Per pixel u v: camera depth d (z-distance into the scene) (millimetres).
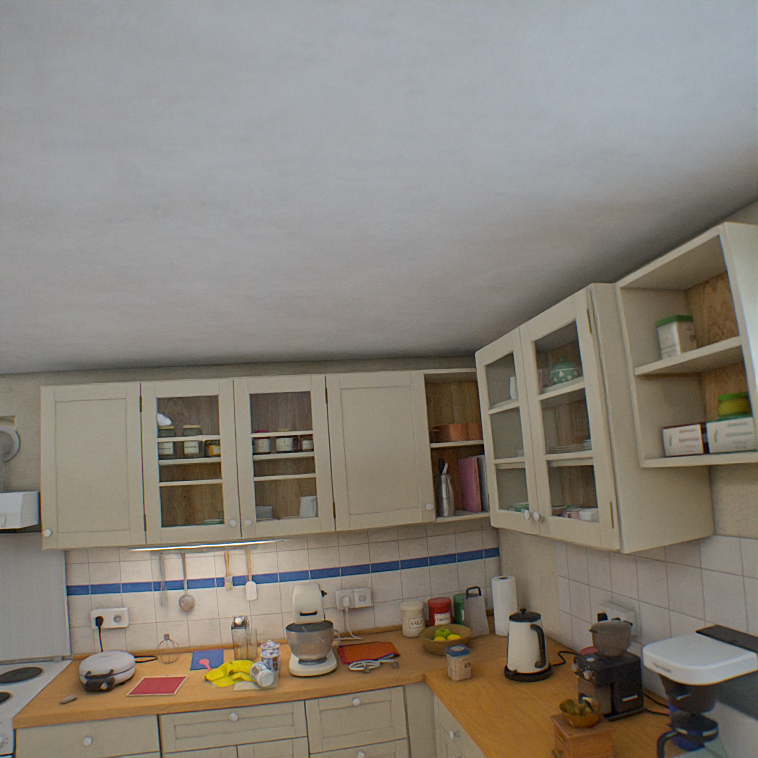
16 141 762
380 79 733
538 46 677
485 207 1173
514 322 2240
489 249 1423
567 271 1635
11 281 1306
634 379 1333
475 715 1576
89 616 2287
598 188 1101
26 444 2353
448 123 853
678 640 1167
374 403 2425
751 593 1211
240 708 1842
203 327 1941
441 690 1799
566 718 1248
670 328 1268
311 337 2233
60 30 573
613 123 863
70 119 732
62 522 2054
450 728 1747
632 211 1219
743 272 994
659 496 1319
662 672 1073
